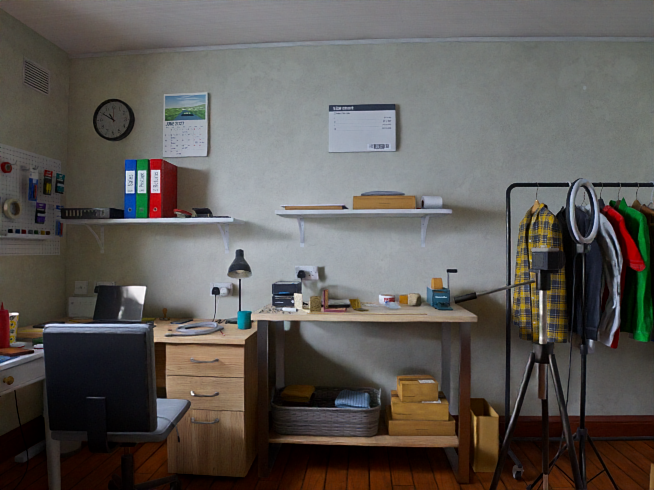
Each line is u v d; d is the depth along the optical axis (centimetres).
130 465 193.5
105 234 297.6
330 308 235.7
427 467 241.1
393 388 282.4
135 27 266.2
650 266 226.0
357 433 234.1
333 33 277.6
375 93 285.0
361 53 286.0
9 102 247.3
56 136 289.2
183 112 292.0
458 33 275.9
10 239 247.0
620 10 242.2
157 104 295.8
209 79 293.3
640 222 217.8
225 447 225.1
